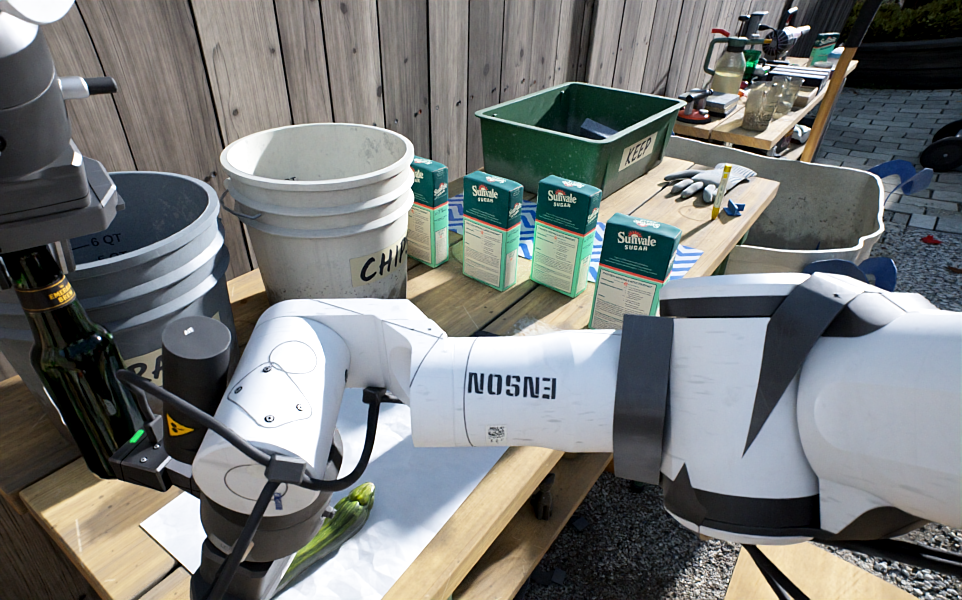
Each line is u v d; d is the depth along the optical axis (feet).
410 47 3.835
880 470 0.768
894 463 0.747
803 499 0.878
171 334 1.010
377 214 2.379
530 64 5.059
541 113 4.766
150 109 2.668
